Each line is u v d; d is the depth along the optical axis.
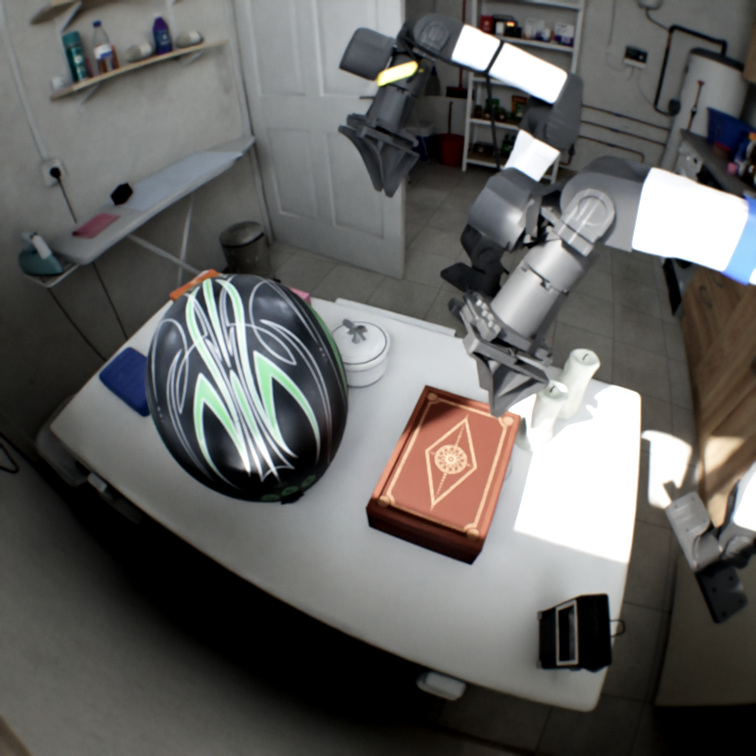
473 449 0.493
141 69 1.225
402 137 0.525
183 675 0.369
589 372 0.528
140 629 0.442
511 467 0.547
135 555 1.173
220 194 1.993
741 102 1.793
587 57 2.516
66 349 1.396
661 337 1.914
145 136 1.411
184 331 0.376
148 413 0.608
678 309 1.964
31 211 1.059
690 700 0.641
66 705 0.147
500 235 0.346
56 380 1.378
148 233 1.642
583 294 2.159
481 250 0.696
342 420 0.457
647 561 1.152
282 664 0.900
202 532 0.485
